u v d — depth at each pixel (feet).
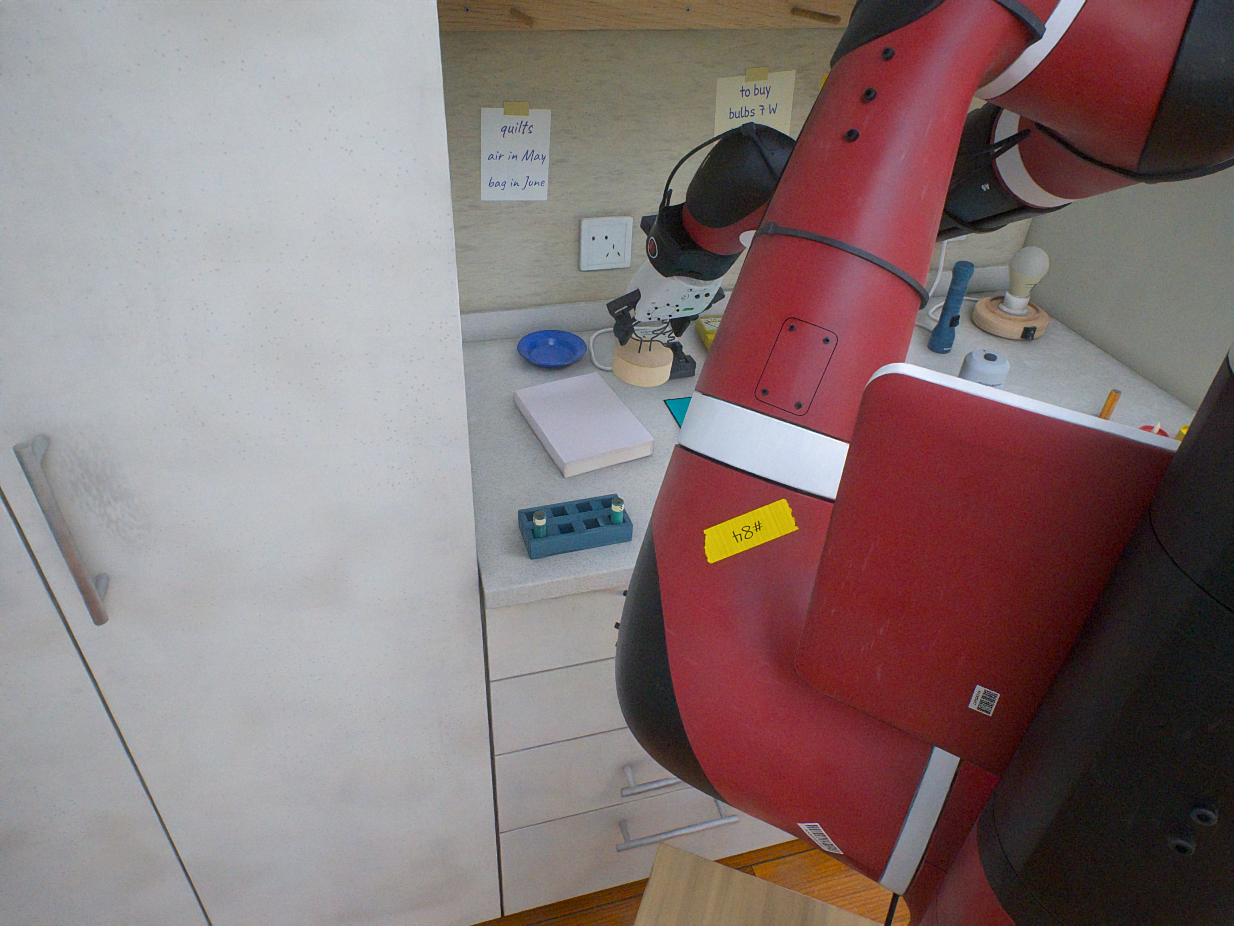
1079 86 1.482
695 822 4.585
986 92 1.555
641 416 3.995
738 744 1.380
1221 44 1.414
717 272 3.093
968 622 1.011
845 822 1.315
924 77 1.358
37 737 2.969
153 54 1.906
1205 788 0.756
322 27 1.961
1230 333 4.024
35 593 2.630
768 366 1.423
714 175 2.721
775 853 5.240
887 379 0.930
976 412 0.890
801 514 1.431
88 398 2.318
